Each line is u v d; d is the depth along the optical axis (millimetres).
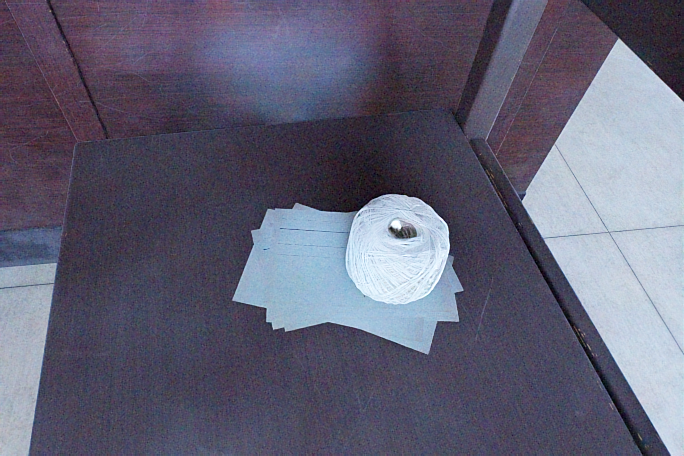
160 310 323
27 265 822
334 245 366
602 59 659
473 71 433
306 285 343
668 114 1243
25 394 695
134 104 596
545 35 604
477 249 376
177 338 312
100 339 307
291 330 322
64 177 677
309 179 408
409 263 303
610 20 282
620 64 1372
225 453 272
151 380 294
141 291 330
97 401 284
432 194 408
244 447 275
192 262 348
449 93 665
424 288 326
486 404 302
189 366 301
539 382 313
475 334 331
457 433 289
